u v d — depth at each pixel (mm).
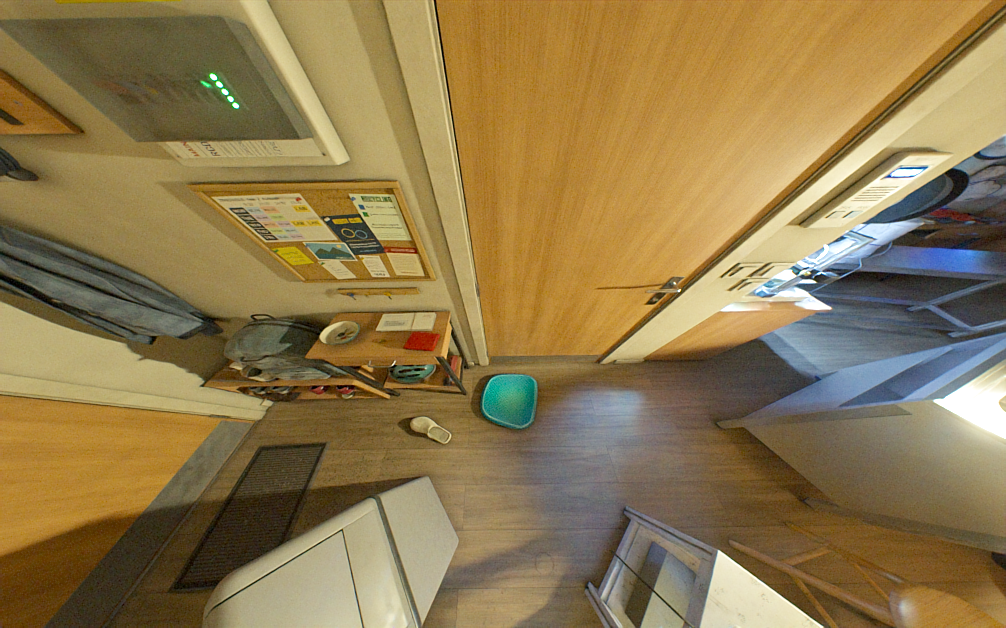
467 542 963
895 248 1529
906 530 783
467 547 952
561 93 380
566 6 305
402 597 510
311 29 317
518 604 842
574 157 466
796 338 1769
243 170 476
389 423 1330
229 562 925
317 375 1022
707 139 441
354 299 860
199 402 1080
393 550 576
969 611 587
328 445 1245
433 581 639
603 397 1432
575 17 313
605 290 870
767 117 412
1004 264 1366
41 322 718
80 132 410
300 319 1028
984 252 1475
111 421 843
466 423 1325
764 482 1102
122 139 426
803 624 509
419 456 1203
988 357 773
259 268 735
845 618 810
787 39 333
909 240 2439
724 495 1068
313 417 1362
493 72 358
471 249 680
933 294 2146
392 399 1440
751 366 1586
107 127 410
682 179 507
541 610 831
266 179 493
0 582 650
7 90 356
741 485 1095
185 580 891
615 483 1107
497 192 528
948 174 645
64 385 746
